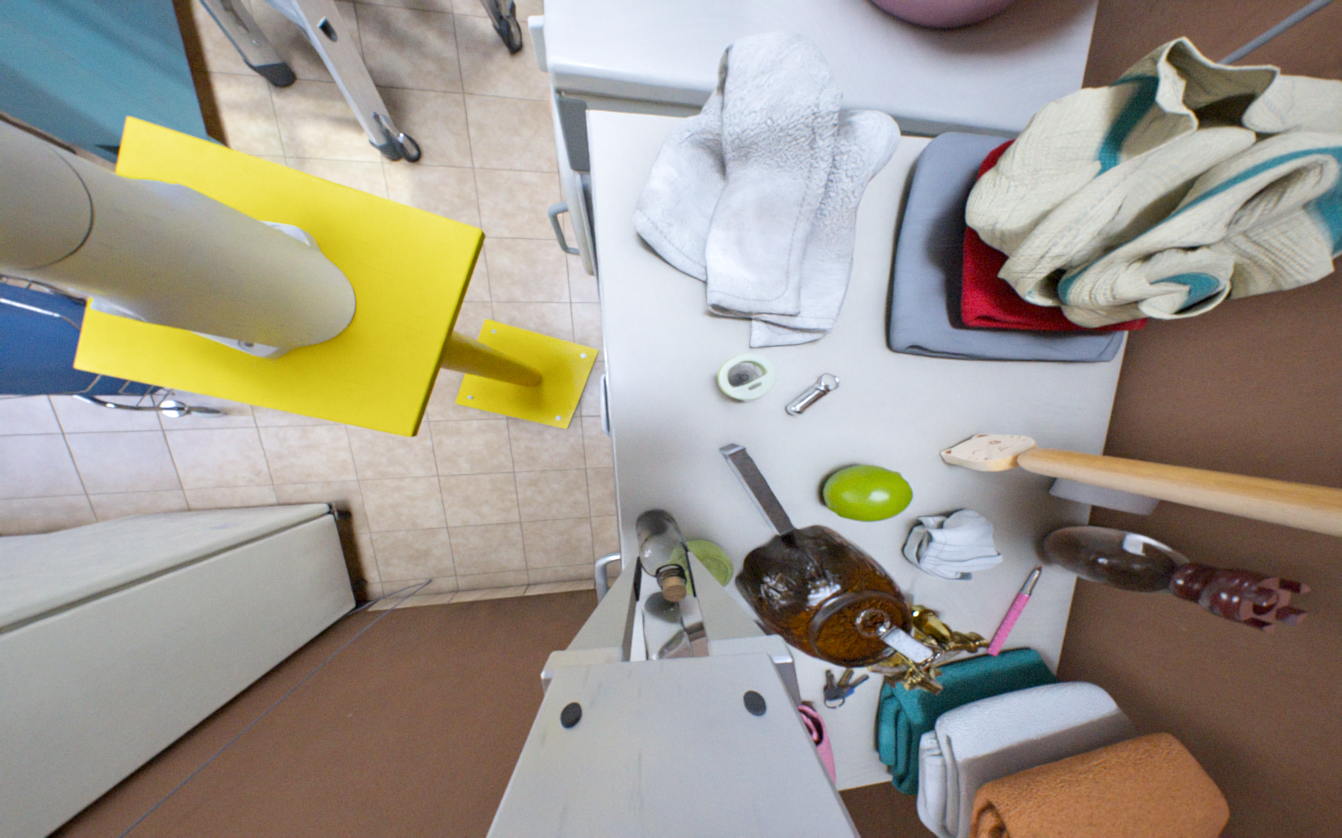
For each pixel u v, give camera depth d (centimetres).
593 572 120.4
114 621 54.6
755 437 25.8
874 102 25.9
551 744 6.9
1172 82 13.6
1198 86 14.5
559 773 6.3
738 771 6.0
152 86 70.1
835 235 19.5
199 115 78.0
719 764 6.2
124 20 66.6
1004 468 24.1
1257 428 23.7
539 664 81.1
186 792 55.5
